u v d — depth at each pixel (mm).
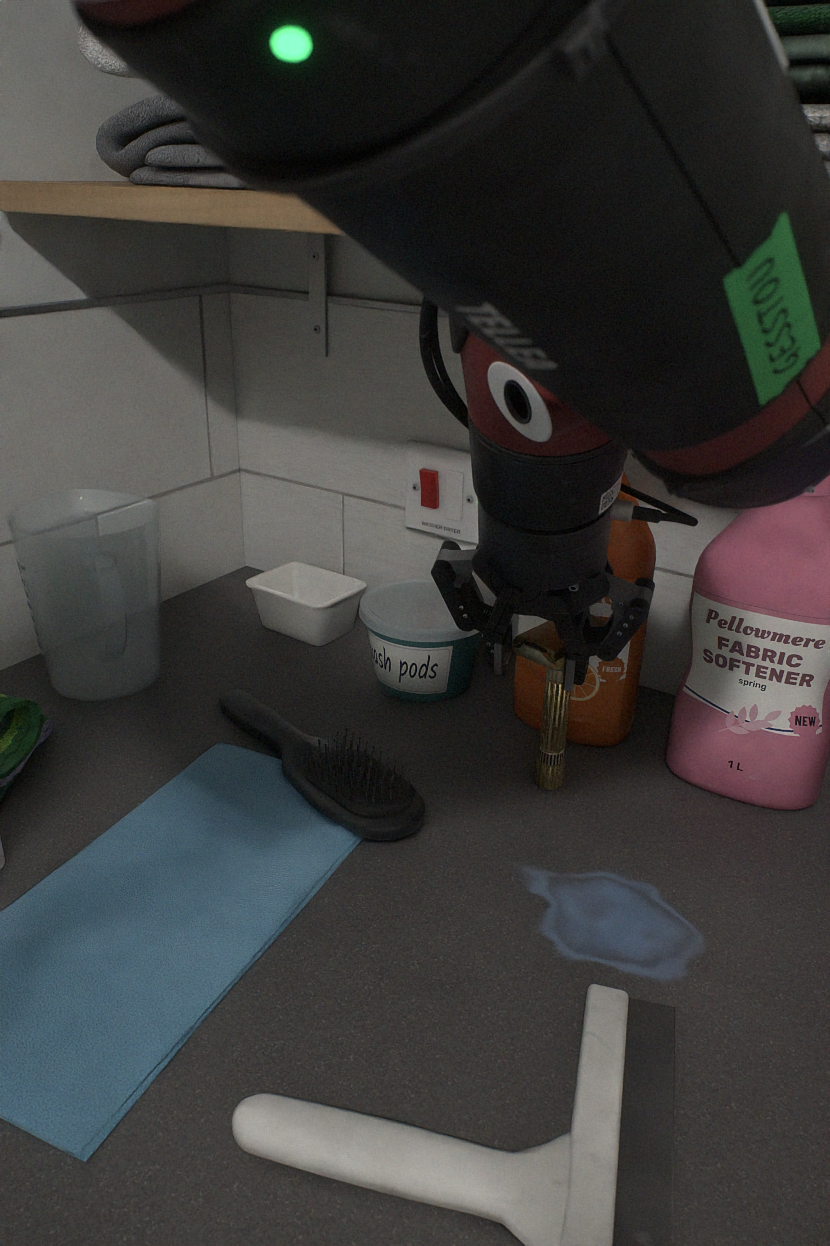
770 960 563
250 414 1018
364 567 1003
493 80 148
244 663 883
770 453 291
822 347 264
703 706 692
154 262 904
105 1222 415
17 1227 412
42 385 826
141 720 789
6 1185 429
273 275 953
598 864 638
